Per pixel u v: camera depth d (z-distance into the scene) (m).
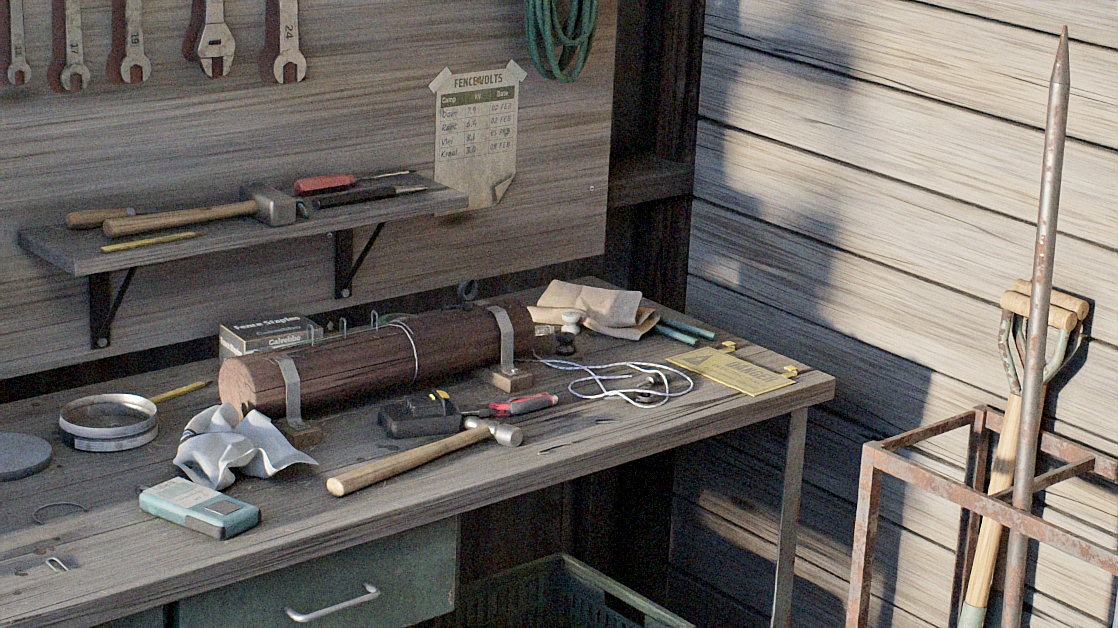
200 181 3.035
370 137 3.238
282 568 2.594
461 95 3.348
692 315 3.887
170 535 2.549
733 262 3.783
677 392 3.160
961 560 3.437
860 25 3.466
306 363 2.875
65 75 2.807
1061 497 3.316
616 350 3.317
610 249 3.947
